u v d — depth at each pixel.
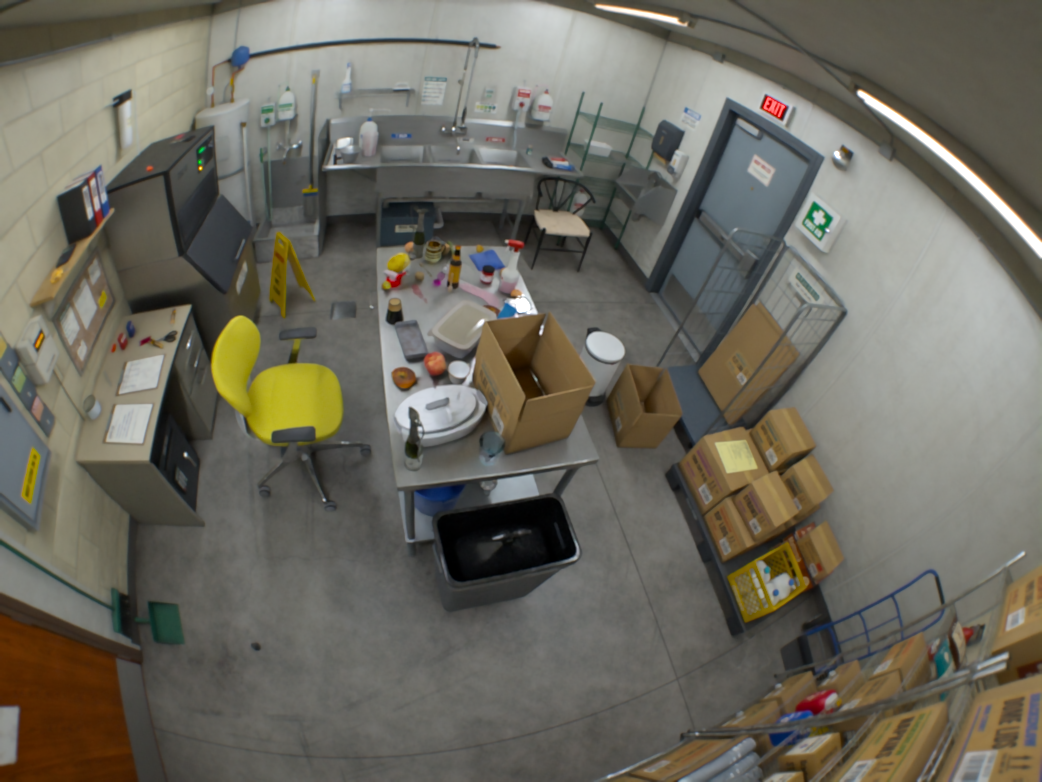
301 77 2.574
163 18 0.995
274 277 2.826
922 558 1.391
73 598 0.738
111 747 0.445
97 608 0.903
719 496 2.255
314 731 1.282
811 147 2.025
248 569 1.747
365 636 1.717
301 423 1.823
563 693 1.709
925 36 0.217
